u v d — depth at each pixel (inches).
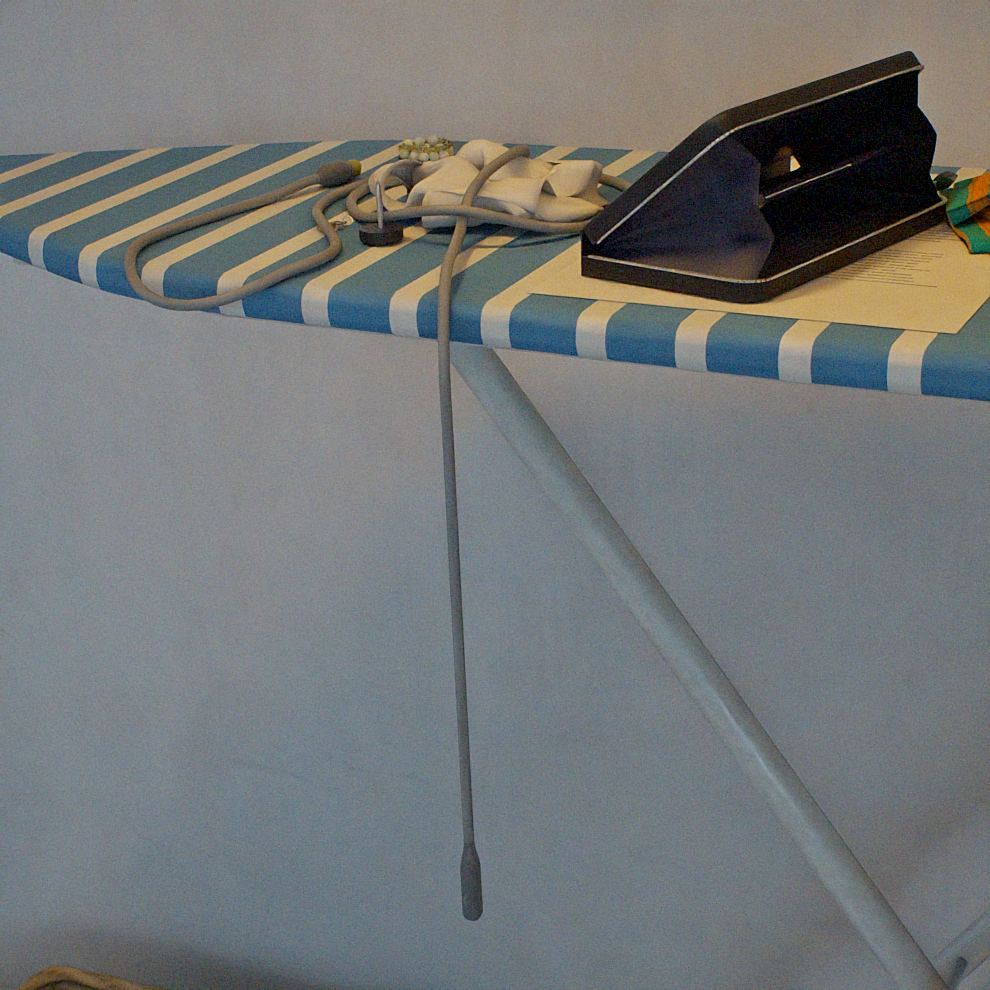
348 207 49.01
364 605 66.36
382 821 68.89
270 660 68.53
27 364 68.47
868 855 62.19
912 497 57.97
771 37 55.31
